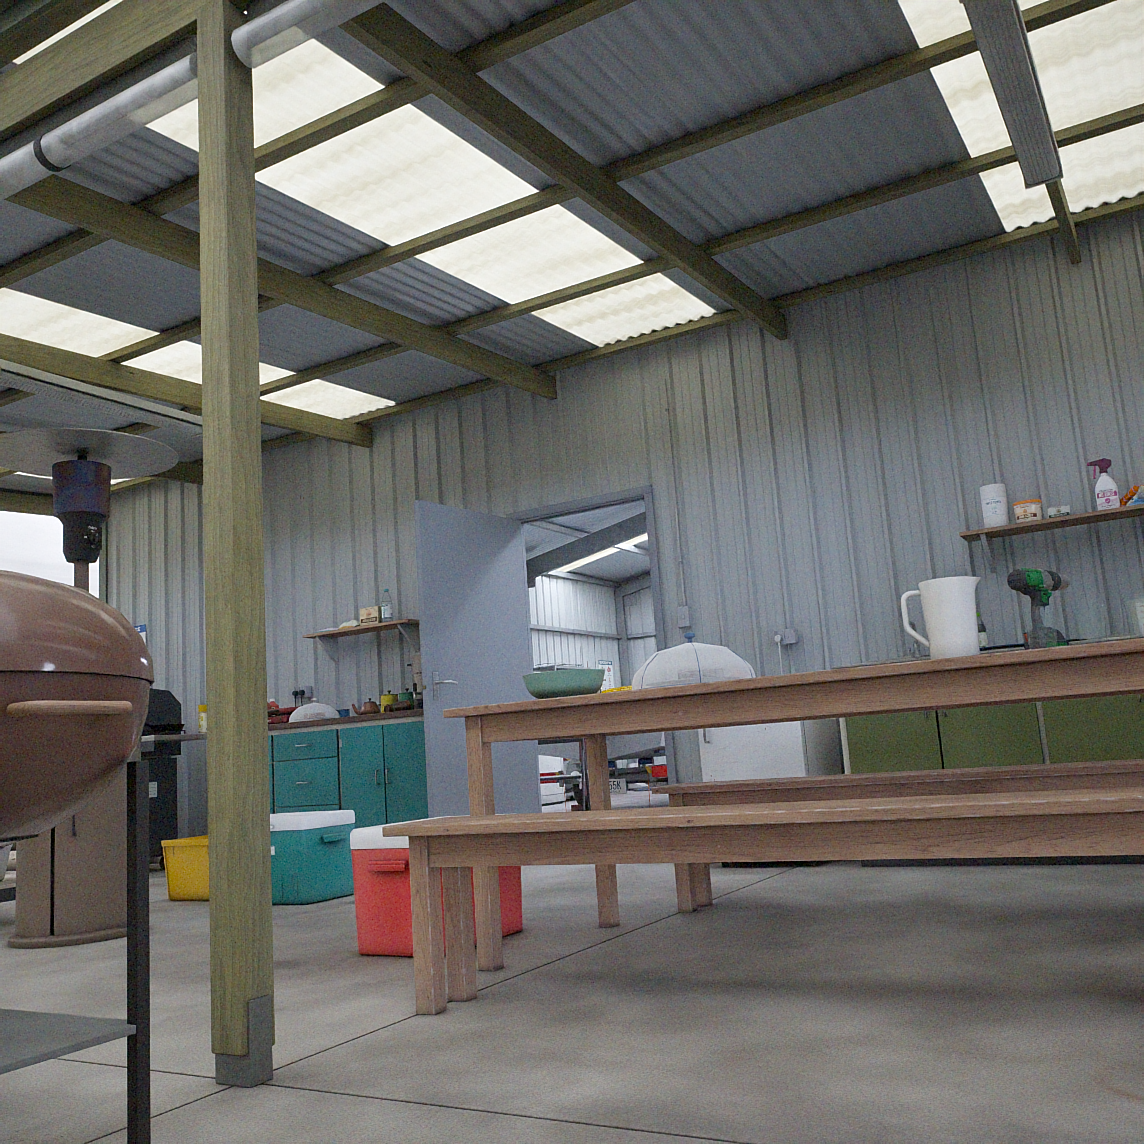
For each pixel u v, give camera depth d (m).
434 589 5.961
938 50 3.564
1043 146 3.673
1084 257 5.225
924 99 3.938
